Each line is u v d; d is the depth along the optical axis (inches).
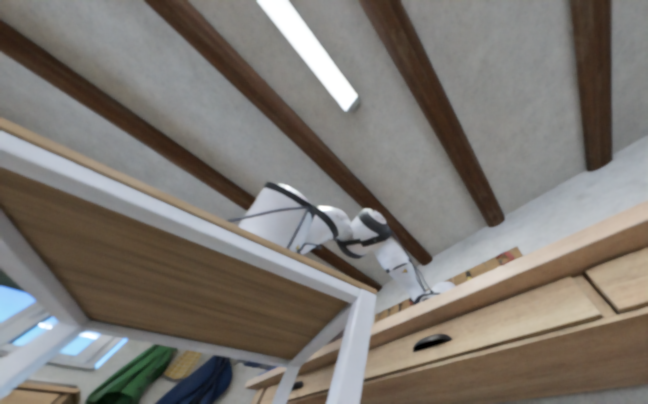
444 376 20.80
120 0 32.04
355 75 38.75
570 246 13.21
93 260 10.67
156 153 48.38
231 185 52.71
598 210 44.24
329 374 27.41
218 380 72.48
